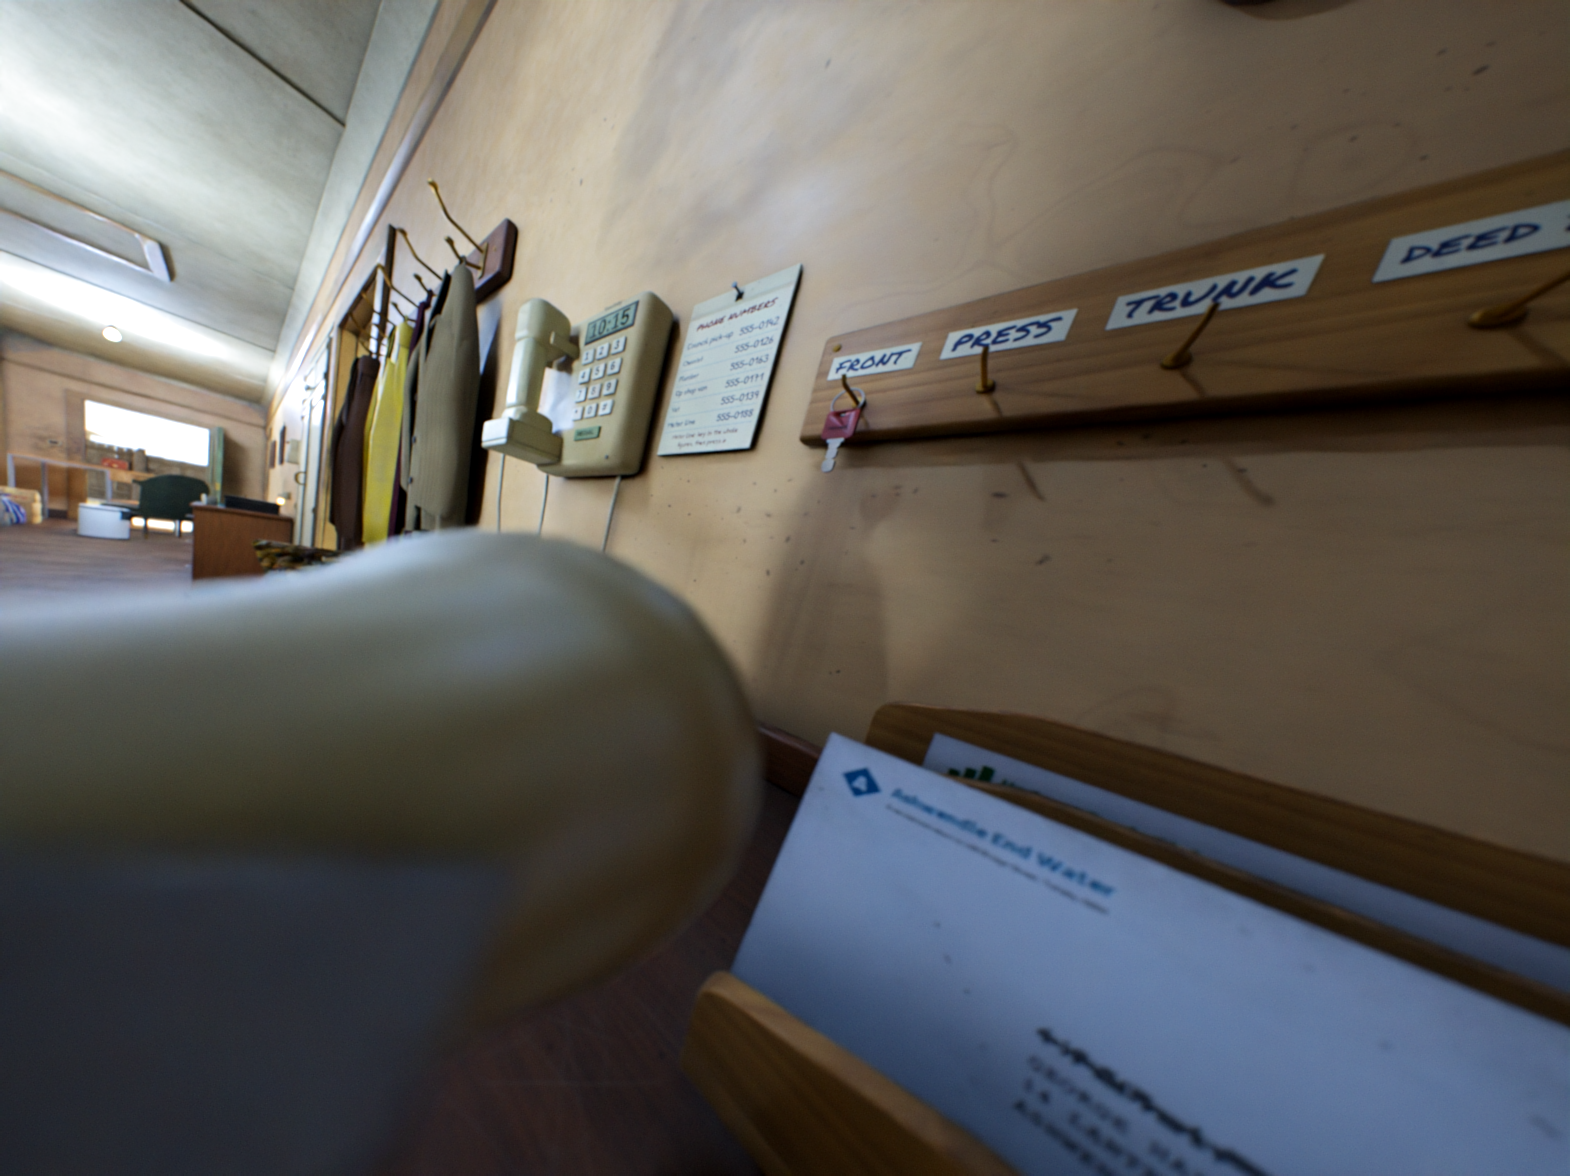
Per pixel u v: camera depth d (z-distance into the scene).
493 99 0.682
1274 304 0.148
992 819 0.096
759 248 0.319
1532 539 0.126
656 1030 0.106
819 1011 0.101
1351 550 0.146
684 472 0.364
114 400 4.581
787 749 0.238
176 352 3.775
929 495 0.235
